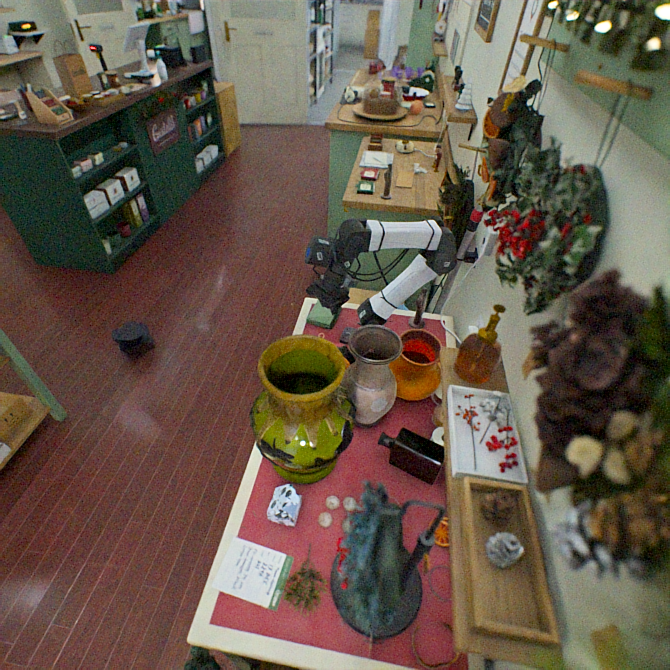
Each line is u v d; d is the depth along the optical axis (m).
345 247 0.927
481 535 0.581
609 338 0.328
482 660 0.675
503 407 0.722
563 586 0.511
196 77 3.656
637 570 0.309
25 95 2.219
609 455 0.298
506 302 0.881
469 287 1.248
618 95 0.460
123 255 2.772
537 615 0.511
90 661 1.221
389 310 1.104
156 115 2.907
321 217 3.380
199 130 3.670
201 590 1.366
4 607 1.315
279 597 0.733
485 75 1.454
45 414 1.737
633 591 0.390
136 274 2.699
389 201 1.720
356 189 1.801
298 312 2.458
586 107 0.630
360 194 1.763
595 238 0.488
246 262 2.845
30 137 2.082
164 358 2.145
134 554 1.442
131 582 1.377
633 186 0.480
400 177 1.903
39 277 2.642
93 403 1.918
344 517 0.842
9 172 2.264
